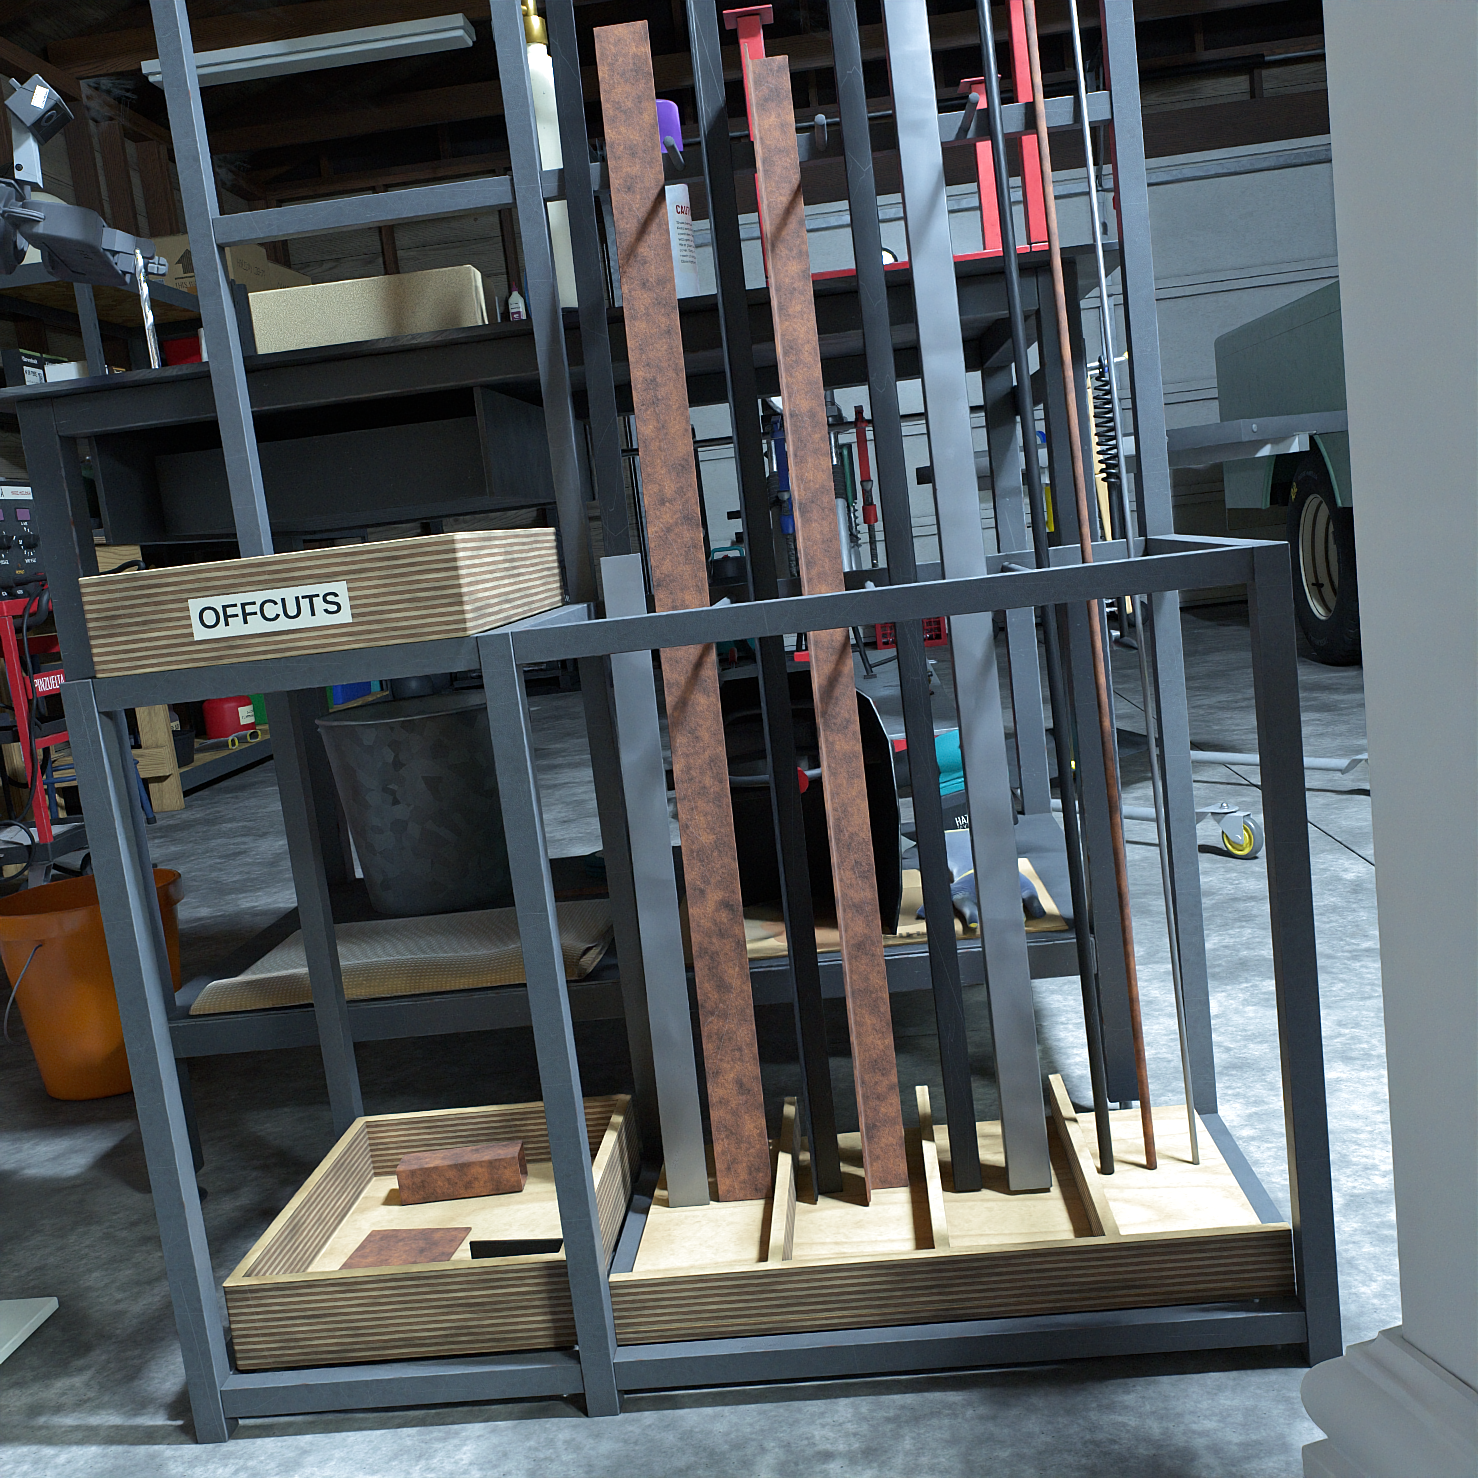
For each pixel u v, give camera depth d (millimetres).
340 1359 1218
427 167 7412
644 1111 1536
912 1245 1276
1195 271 7216
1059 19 6504
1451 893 802
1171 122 7142
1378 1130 1515
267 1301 1215
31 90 1529
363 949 1829
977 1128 1496
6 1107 2087
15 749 3856
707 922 1397
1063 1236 1260
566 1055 1137
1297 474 4957
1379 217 779
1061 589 1062
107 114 5867
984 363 2051
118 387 1544
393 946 1826
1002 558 1430
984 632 1339
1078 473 1359
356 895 2169
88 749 1127
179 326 5800
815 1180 1371
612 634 1089
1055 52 7215
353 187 7451
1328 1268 1120
